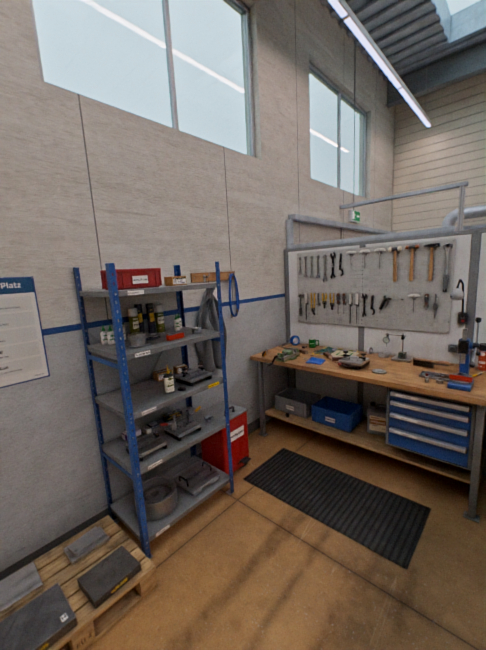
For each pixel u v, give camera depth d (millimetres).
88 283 2037
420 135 5736
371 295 3016
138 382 2364
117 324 1687
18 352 1779
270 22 3142
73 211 1936
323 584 1750
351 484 2529
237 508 2347
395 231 6284
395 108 5931
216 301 2785
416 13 4012
